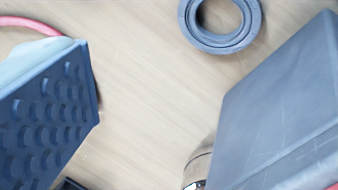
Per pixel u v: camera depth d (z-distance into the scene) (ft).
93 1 0.617
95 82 0.725
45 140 0.187
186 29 0.584
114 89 0.725
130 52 0.663
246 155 0.470
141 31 0.631
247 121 0.524
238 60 0.623
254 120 0.508
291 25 0.565
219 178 0.495
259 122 0.493
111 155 0.851
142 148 0.812
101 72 0.707
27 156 0.174
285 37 0.579
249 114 0.532
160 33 0.625
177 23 0.607
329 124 0.371
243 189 0.424
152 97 0.716
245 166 0.457
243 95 0.589
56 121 0.204
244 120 0.534
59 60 0.209
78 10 0.634
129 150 0.826
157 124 0.757
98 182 0.927
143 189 0.902
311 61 0.472
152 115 0.745
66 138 0.213
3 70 0.182
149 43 0.642
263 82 0.555
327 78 0.419
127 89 0.718
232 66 0.633
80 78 0.231
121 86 0.717
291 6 0.548
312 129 0.387
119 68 0.691
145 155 0.824
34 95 0.182
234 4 0.565
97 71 0.707
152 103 0.726
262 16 0.567
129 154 0.834
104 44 0.665
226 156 0.515
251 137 0.487
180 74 0.668
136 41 0.646
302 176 0.356
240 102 0.583
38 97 0.186
